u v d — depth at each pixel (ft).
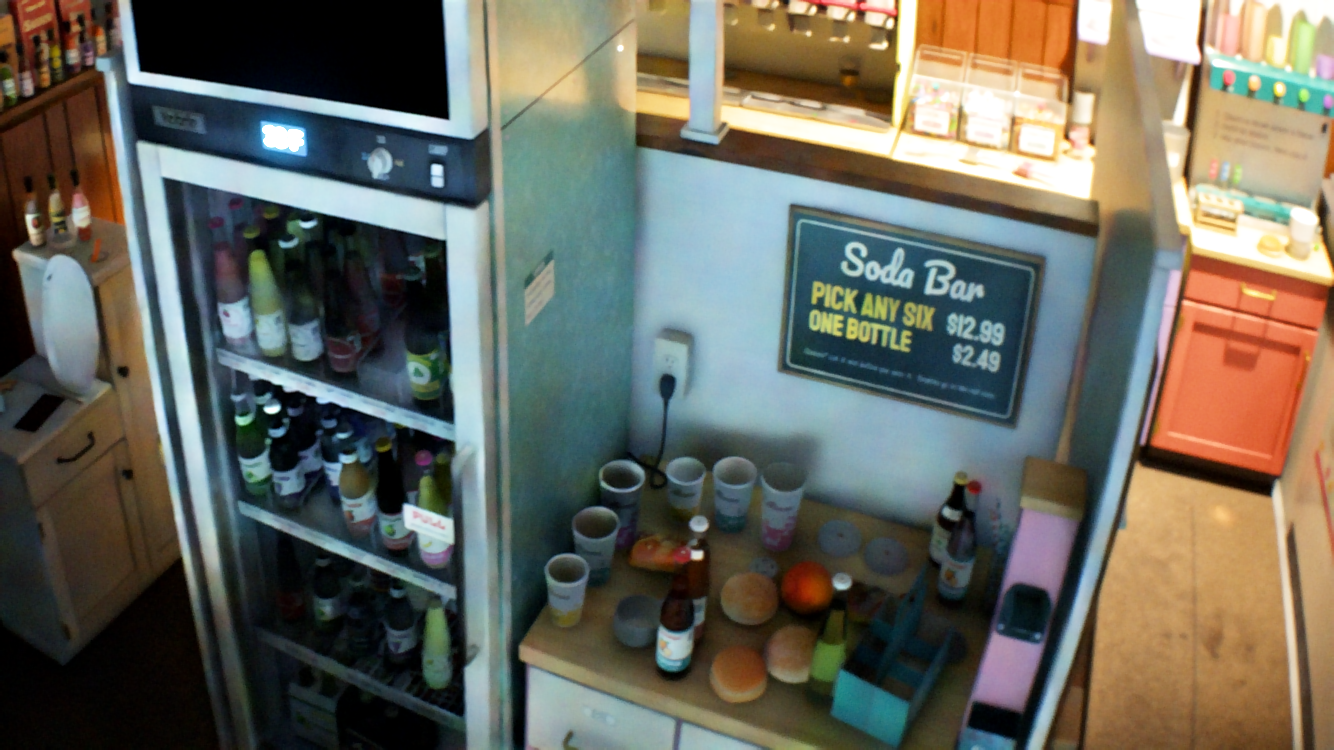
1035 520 4.497
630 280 7.521
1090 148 11.897
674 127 7.377
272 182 6.176
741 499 7.064
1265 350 9.914
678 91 14.130
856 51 13.636
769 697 5.983
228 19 5.954
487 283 5.718
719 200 7.187
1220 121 10.506
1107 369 4.738
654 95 14.114
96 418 10.715
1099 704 8.692
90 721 10.322
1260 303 9.814
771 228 7.035
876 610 6.228
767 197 6.981
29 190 10.758
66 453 10.435
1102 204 6.412
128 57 6.488
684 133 7.192
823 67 13.976
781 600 6.618
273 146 6.084
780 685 6.043
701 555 6.197
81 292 10.454
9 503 10.362
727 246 7.262
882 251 6.589
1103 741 8.328
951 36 12.950
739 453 7.722
